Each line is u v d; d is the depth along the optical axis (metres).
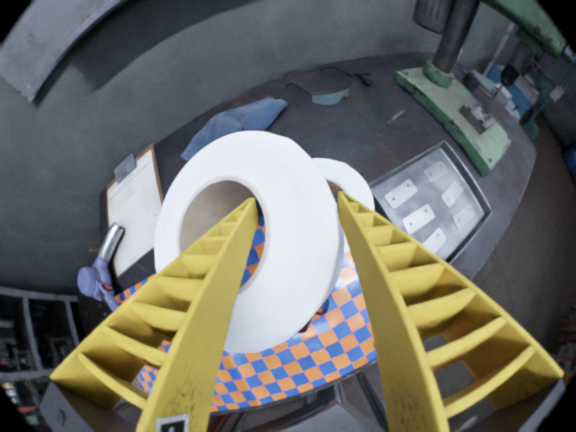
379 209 0.290
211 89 0.447
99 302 0.621
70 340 0.544
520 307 0.628
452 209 0.282
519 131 0.311
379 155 0.341
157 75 0.319
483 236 0.255
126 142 0.421
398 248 0.053
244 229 0.087
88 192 0.443
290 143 0.110
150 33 0.213
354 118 0.377
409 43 0.488
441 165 0.312
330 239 0.089
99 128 0.321
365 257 0.060
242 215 0.089
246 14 0.281
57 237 0.439
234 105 0.437
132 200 0.384
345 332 0.253
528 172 0.263
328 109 0.393
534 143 1.032
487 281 0.823
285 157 0.108
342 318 0.261
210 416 0.781
